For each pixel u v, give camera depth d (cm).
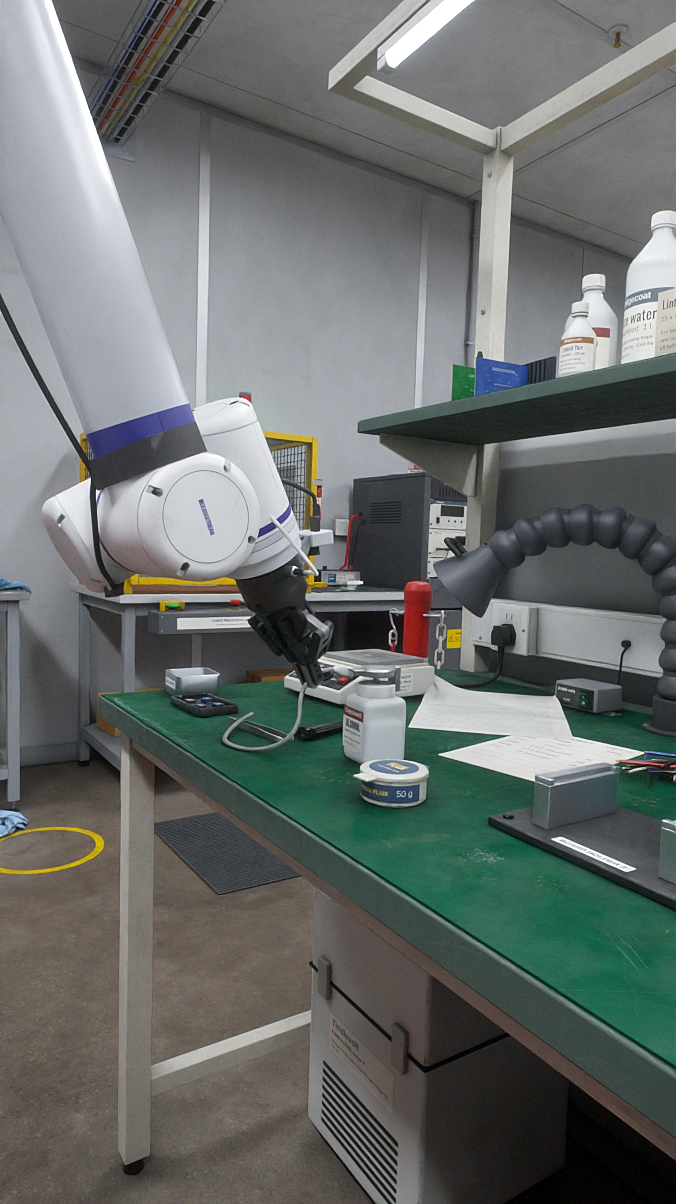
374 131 368.2
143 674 357.5
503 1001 44.2
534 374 124.0
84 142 53.6
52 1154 123.4
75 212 53.3
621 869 55.3
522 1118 113.3
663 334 89.3
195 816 276.6
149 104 336.5
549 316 479.2
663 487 120.9
